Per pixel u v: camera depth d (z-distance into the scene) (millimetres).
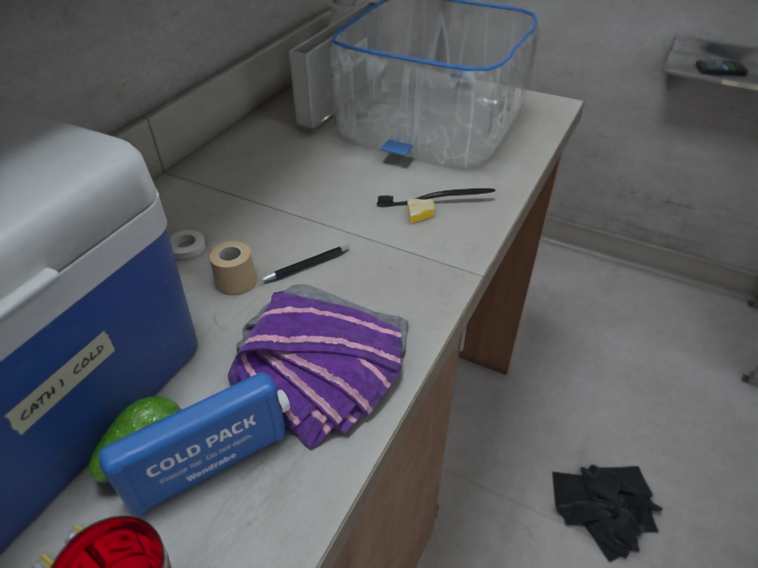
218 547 522
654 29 1650
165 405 561
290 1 1177
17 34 716
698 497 1487
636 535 1381
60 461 545
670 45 1656
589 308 1989
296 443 599
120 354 570
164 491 538
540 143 1045
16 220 438
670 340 1879
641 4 1627
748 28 1545
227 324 724
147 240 547
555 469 1549
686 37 1625
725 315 1959
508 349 1703
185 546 523
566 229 2200
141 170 520
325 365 610
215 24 1011
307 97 1030
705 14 1571
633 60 1727
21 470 506
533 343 1875
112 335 550
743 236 1898
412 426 766
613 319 1950
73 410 538
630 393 1727
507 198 919
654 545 1399
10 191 467
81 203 471
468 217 883
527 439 1616
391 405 633
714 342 1871
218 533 531
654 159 1880
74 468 566
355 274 790
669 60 1610
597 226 2132
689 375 1774
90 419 563
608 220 2095
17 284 440
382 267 800
